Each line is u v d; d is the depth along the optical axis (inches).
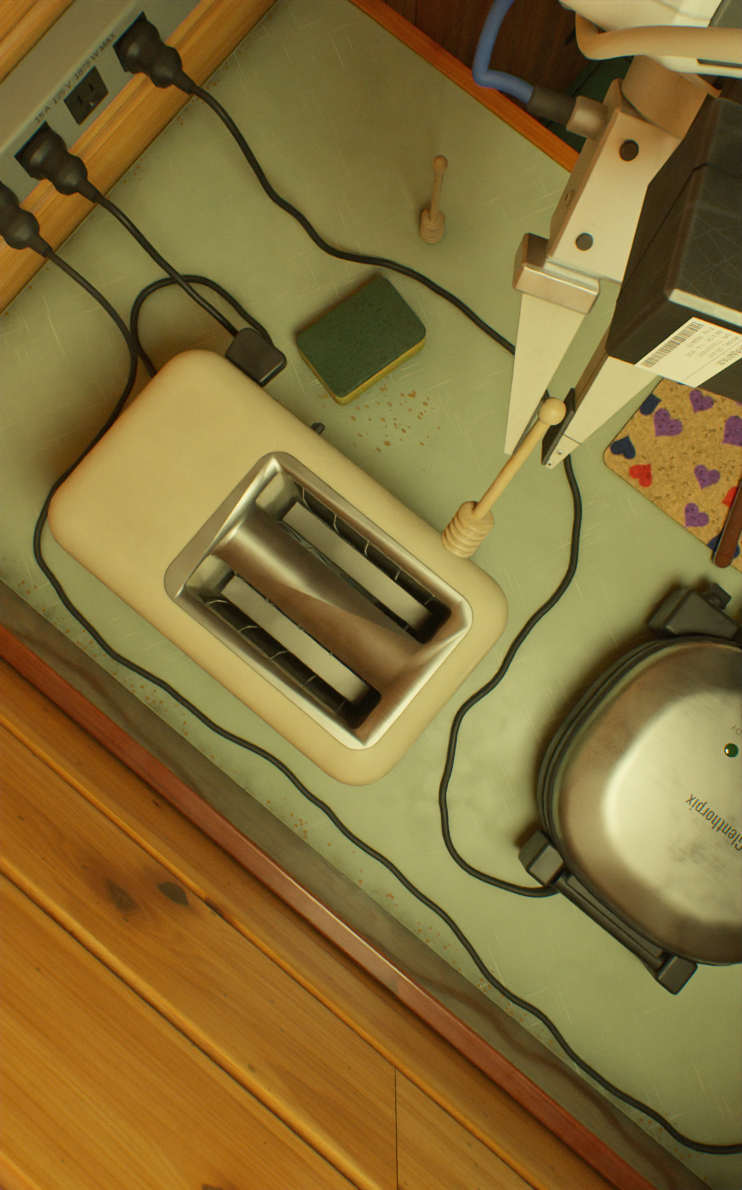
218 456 20.25
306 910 22.76
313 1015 18.35
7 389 28.05
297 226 28.36
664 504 27.32
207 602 20.49
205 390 20.40
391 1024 21.01
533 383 13.55
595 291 12.09
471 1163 17.66
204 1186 11.51
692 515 27.28
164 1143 11.67
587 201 11.11
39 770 19.12
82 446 27.86
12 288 28.00
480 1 41.20
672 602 25.71
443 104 28.64
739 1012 26.16
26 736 20.25
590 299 12.17
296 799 26.86
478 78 10.74
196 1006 15.30
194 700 27.16
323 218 28.37
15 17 20.99
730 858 22.52
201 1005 15.45
